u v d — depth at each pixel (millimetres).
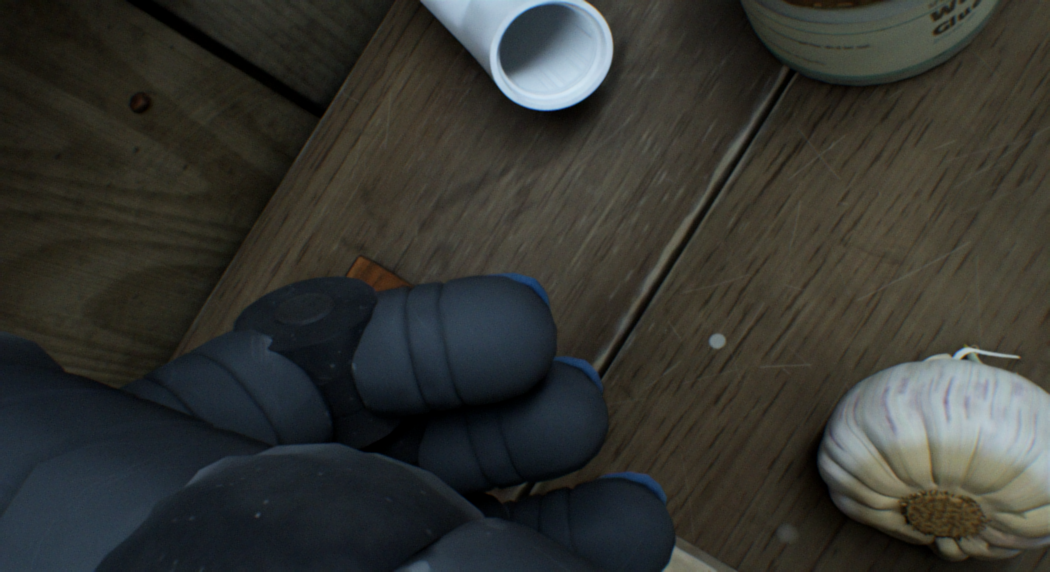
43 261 334
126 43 318
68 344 359
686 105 334
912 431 230
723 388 305
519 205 349
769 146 318
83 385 89
